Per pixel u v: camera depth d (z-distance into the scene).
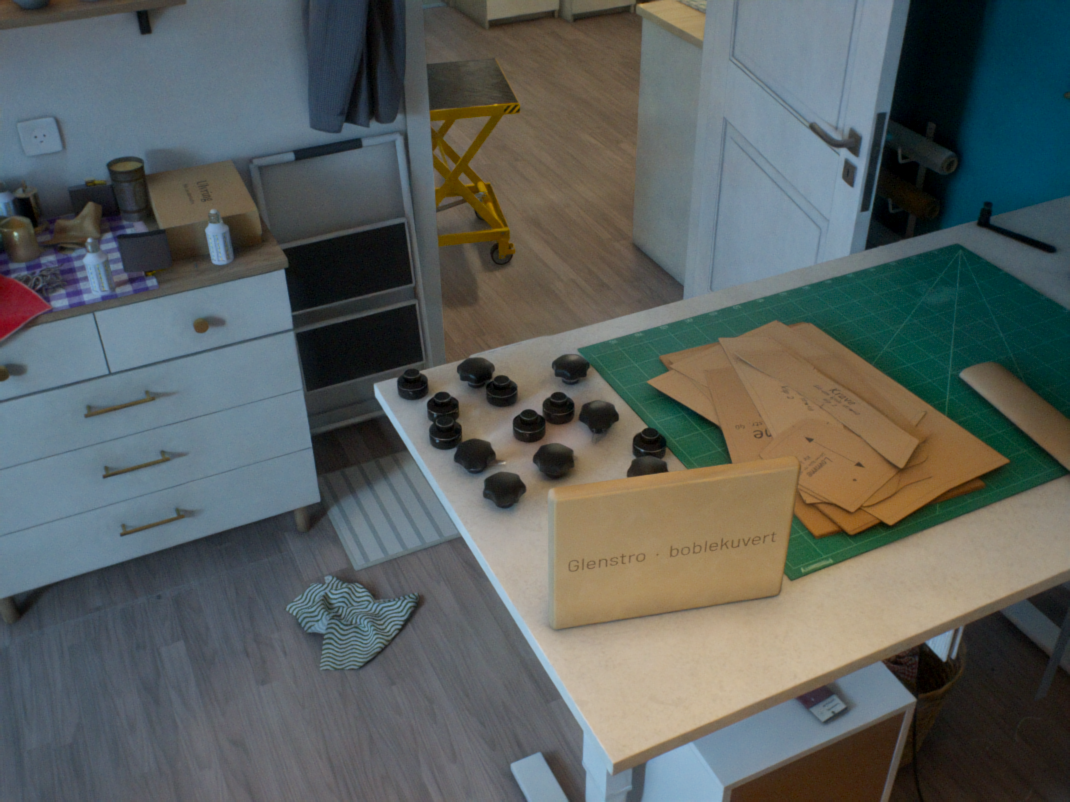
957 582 1.447
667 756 1.810
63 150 2.635
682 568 1.364
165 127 2.710
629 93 5.598
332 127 2.775
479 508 1.575
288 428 2.769
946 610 1.408
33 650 2.702
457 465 1.652
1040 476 1.611
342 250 3.010
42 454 2.516
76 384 2.465
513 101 3.833
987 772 2.393
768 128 2.996
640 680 1.325
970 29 2.657
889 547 1.501
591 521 1.291
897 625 1.389
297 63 2.768
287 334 2.628
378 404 3.413
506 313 3.924
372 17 2.701
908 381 1.806
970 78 2.696
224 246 2.478
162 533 2.770
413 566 2.917
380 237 3.042
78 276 2.460
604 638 1.378
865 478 1.586
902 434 1.662
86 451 2.560
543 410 1.731
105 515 2.672
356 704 2.559
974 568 1.467
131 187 2.610
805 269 2.109
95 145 2.661
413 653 2.680
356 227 3.017
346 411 3.375
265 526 3.048
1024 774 2.388
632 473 1.581
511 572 1.472
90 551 2.707
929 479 1.589
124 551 2.749
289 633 2.736
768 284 2.066
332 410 3.357
